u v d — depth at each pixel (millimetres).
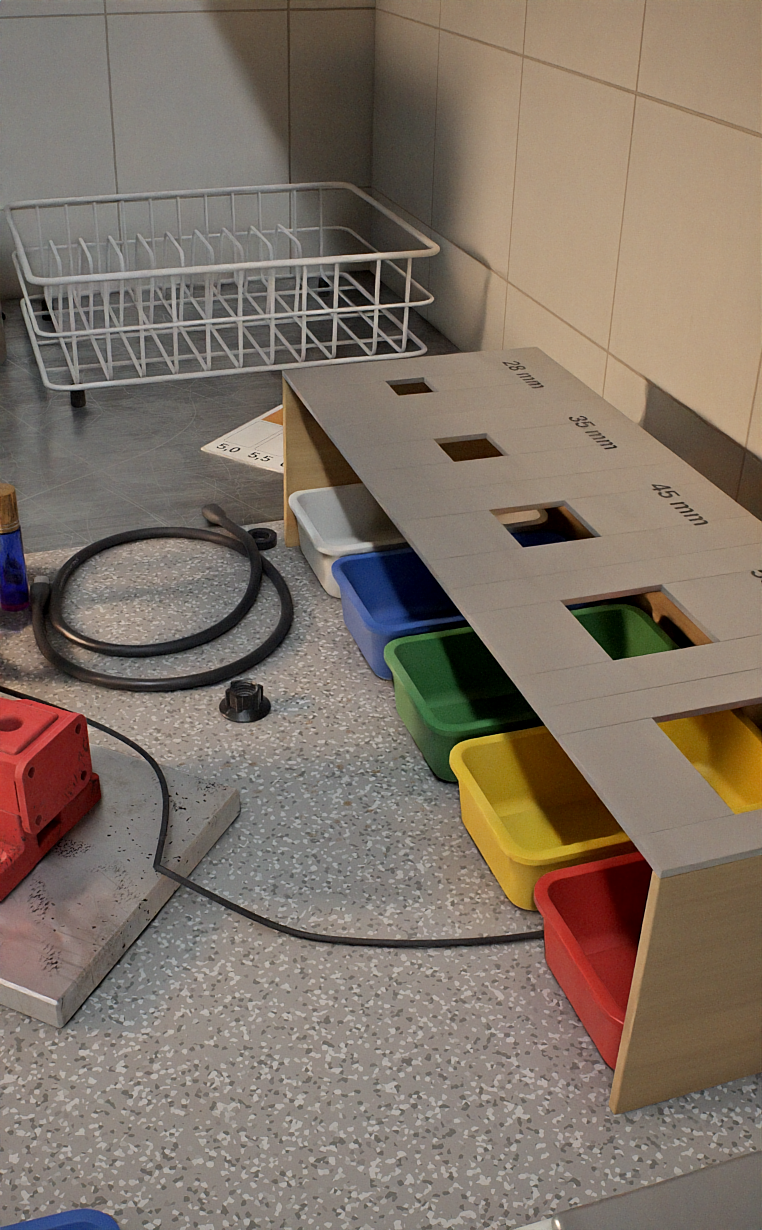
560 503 712
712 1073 530
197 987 580
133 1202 485
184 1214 481
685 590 627
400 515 692
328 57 1428
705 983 496
